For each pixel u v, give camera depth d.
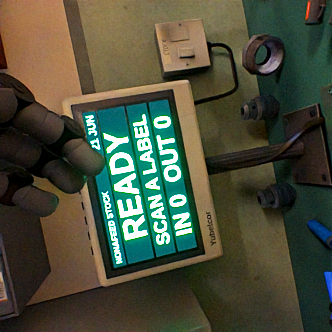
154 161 0.356
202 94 0.541
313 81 0.391
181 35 0.491
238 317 0.552
